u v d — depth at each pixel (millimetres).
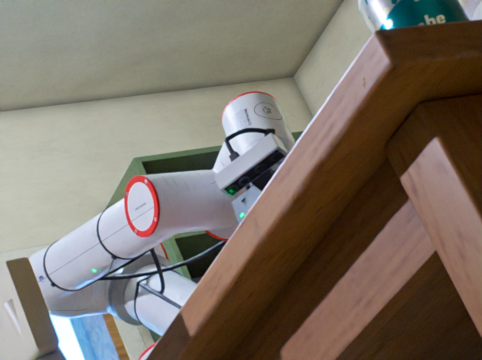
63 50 4107
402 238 964
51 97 4299
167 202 1793
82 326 4105
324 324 1060
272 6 4345
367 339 1042
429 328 1346
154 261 1964
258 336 1145
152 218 1795
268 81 4729
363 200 996
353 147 932
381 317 1011
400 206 961
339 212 1018
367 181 989
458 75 901
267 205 997
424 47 871
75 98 4358
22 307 1126
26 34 3967
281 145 1704
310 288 1070
